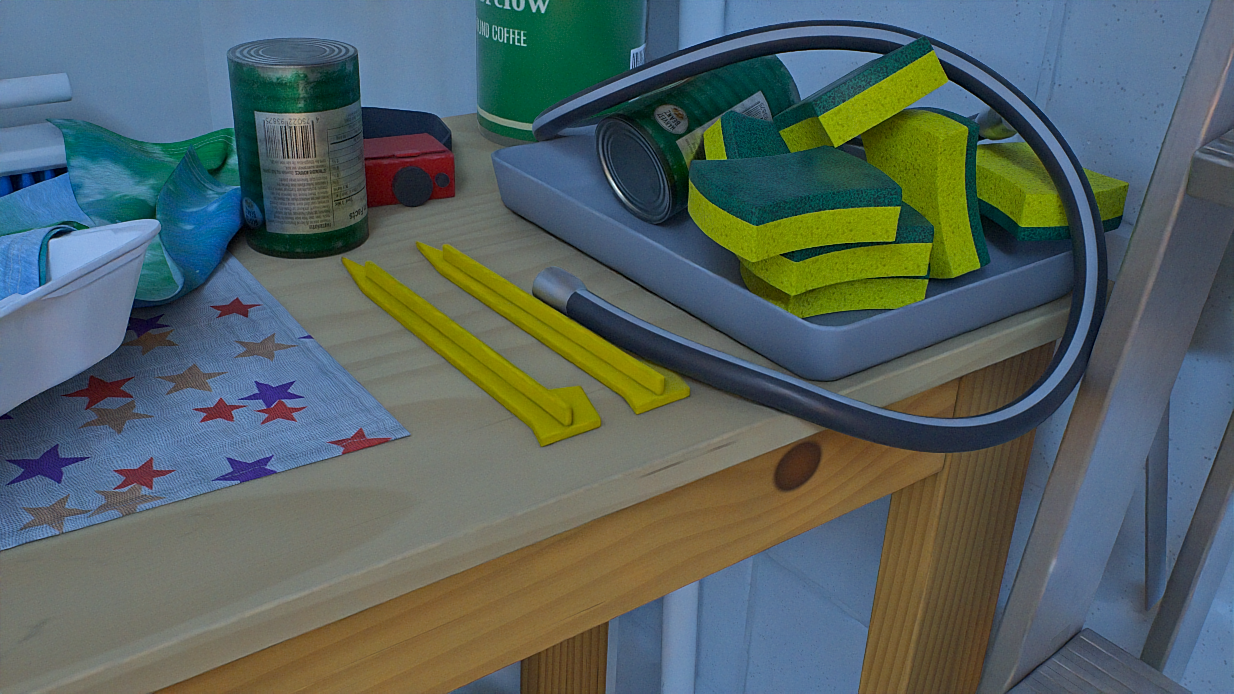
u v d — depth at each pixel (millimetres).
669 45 1044
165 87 835
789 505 626
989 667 663
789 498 623
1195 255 571
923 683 795
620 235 650
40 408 519
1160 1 683
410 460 495
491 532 459
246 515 456
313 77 640
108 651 385
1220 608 745
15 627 394
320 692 480
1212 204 559
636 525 558
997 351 632
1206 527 672
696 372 545
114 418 513
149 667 390
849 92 609
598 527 542
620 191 747
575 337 585
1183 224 550
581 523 488
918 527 737
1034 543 627
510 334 604
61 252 505
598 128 723
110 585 415
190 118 853
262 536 444
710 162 591
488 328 610
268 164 658
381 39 918
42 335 440
